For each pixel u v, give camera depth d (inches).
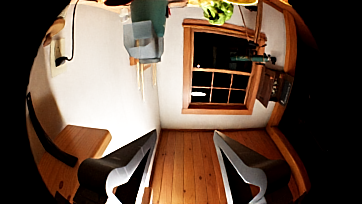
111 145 21.47
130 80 30.88
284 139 60.79
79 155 6.76
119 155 2.51
